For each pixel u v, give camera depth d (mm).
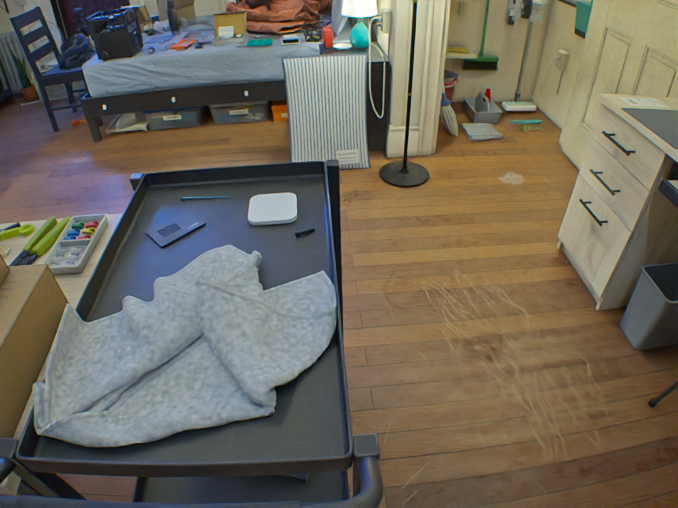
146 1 3697
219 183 911
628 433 1235
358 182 2404
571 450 1213
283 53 2715
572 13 2602
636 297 1454
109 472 432
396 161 2547
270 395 498
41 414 466
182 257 729
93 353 566
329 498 733
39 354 606
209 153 2720
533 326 1597
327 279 672
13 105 3774
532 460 1200
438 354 1516
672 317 1343
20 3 3482
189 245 753
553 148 2714
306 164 905
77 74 2897
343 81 2282
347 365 1491
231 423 496
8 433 507
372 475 400
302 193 872
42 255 818
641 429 1240
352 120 2373
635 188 1348
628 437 1225
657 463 1146
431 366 1479
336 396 524
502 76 3198
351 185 2381
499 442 1253
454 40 3005
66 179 2546
